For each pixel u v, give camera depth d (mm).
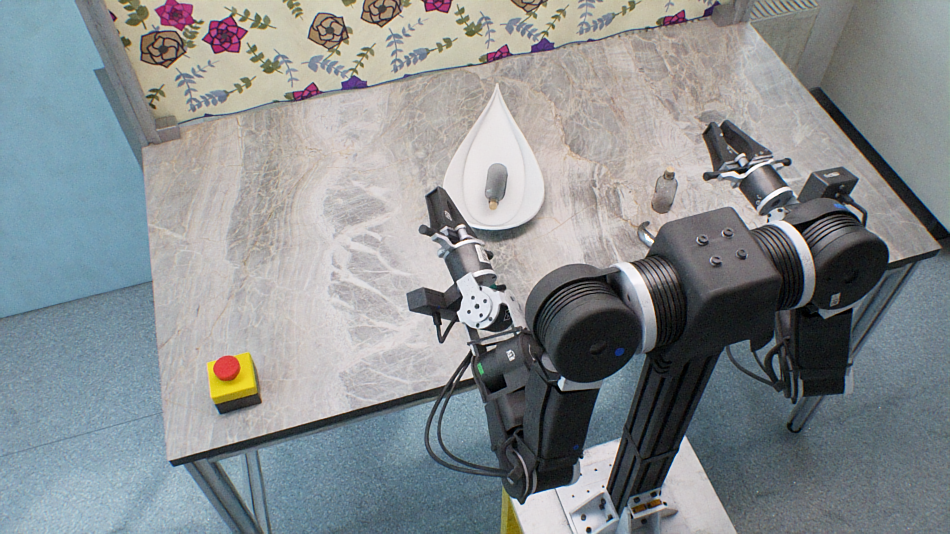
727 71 1770
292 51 1625
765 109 1693
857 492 1968
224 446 1240
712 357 976
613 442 1543
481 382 1019
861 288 908
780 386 1049
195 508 1960
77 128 1909
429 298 1047
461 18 1686
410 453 2043
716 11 1853
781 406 2114
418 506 1959
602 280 865
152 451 2053
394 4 1614
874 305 1614
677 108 1697
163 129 1623
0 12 1642
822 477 1993
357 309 1390
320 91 1731
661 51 1814
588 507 1441
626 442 1245
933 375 2165
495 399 988
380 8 1611
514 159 1590
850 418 2090
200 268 1448
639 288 834
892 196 1539
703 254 837
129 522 1940
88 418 2111
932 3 2172
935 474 1994
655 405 1087
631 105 1704
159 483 2000
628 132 1654
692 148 1624
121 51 1464
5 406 2135
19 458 2044
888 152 2483
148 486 1995
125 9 1452
